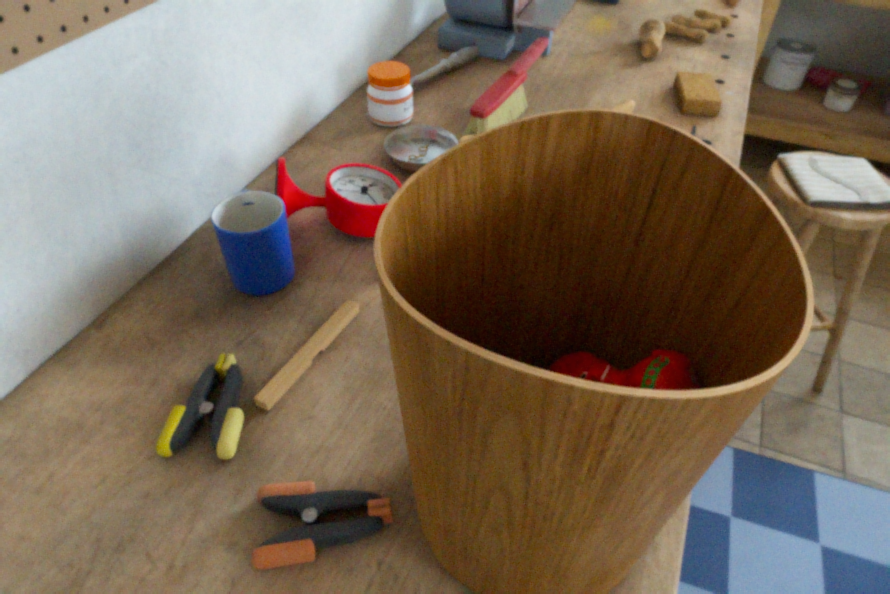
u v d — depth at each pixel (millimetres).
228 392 615
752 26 1377
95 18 578
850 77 2645
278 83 904
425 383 331
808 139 2412
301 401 632
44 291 638
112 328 696
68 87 599
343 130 1014
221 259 783
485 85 1141
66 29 555
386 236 379
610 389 263
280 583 505
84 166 641
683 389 416
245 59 823
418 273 453
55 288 650
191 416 595
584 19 1380
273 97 902
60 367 655
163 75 703
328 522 542
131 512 544
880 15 2598
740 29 1363
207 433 603
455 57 1167
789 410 1729
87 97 621
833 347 1667
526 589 456
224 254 704
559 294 542
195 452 588
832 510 1513
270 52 867
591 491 332
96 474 569
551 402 277
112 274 716
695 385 434
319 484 568
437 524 463
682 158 428
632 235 482
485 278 519
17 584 499
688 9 1441
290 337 693
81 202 649
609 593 506
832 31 2698
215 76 780
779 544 1449
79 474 569
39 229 613
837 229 2323
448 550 478
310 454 590
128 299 728
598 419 279
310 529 519
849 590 1379
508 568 435
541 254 516
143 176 717
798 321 335
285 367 648
